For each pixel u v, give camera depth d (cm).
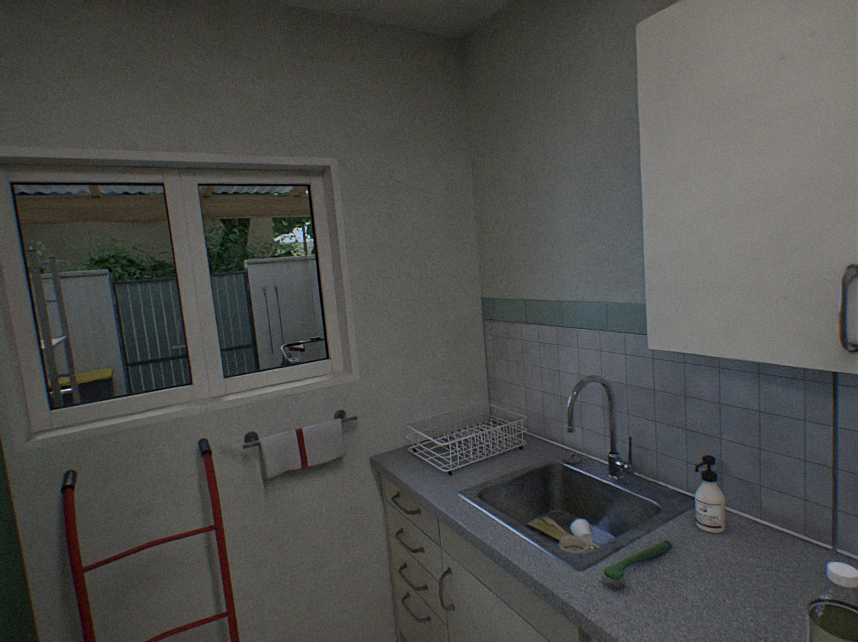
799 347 87.2
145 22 149.8
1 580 120.6
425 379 208.8
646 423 154.7
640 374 154.2
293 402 179.5
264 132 169.6
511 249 200.2
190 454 162.3
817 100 80.4
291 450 170.4
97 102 144.5
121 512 152.8
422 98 201.4
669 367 145.3
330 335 195.6
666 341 109.3
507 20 185.2
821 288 83.2
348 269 188.1
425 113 202.5
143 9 149.4
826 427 113.1
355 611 196.8
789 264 86.8
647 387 152.6
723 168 94.2
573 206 169.6
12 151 135.0
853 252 78.9
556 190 175.3
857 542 110.9
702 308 101.3
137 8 148.6
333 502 189.6
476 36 201.6
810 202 83.0
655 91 103.9
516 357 205.1
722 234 96.0
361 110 187.8
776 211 87.5
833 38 77.6
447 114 208.1
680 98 99.6
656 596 104.9
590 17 153.9
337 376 189.7
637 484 153.7
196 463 163.4
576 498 168.6
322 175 190.8
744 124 90.1
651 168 107.0
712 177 96.2
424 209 204.5
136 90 149.5
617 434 165.0
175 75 154.7
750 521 129.3
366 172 190.1
